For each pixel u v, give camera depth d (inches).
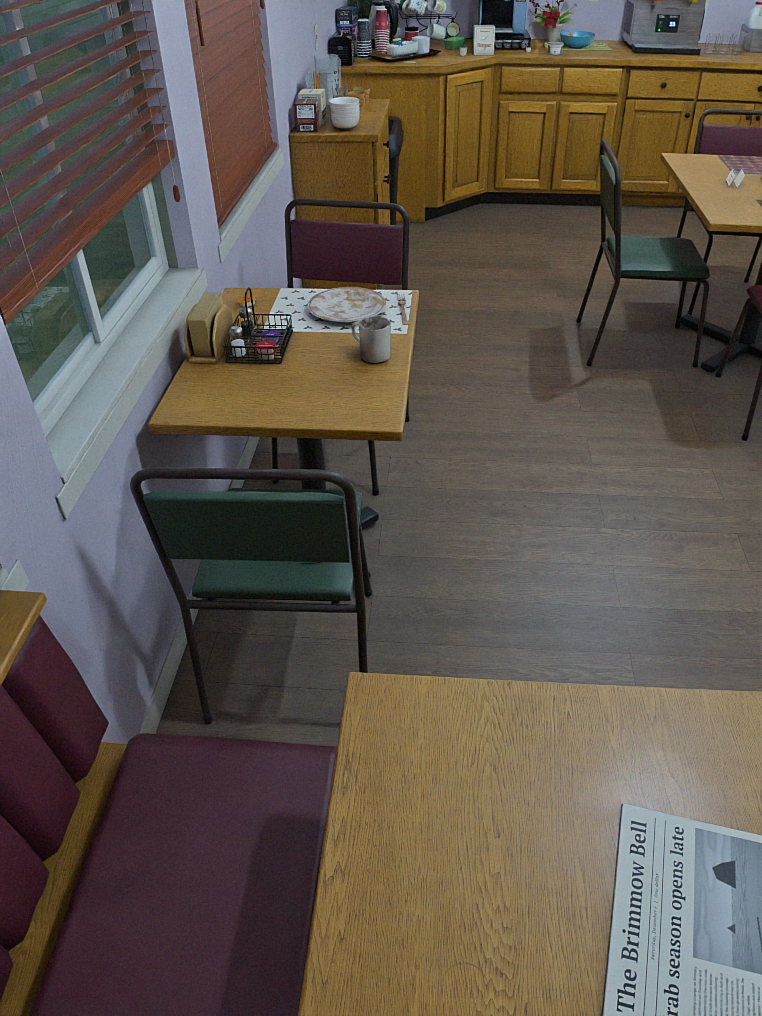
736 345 136.38
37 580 54.93
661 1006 33.39
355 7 173.55
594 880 38.18
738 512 103.95
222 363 78.63
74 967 45.78
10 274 51.98
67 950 46.56
